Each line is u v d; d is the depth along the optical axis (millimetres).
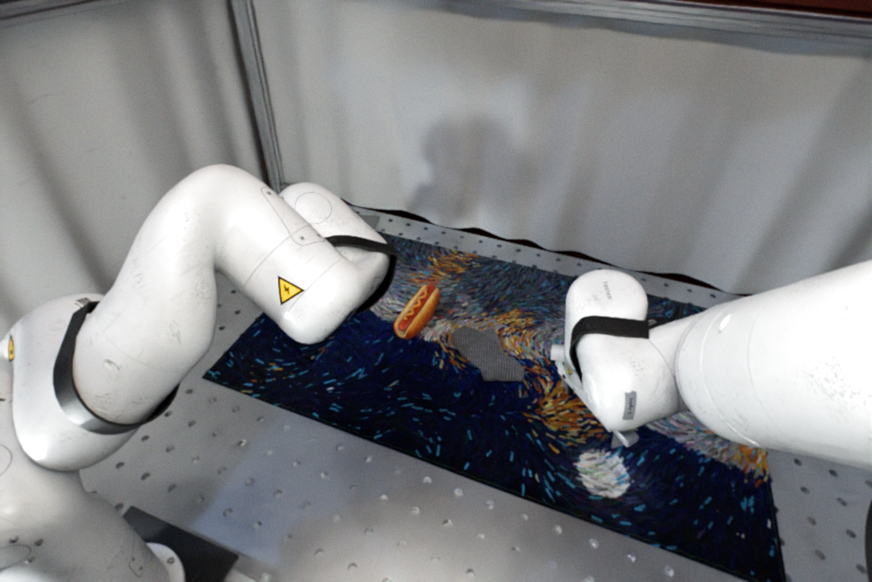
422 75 1083
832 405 173
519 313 1046
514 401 868
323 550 668
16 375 374
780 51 839
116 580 480
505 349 964
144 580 523
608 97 974
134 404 363
